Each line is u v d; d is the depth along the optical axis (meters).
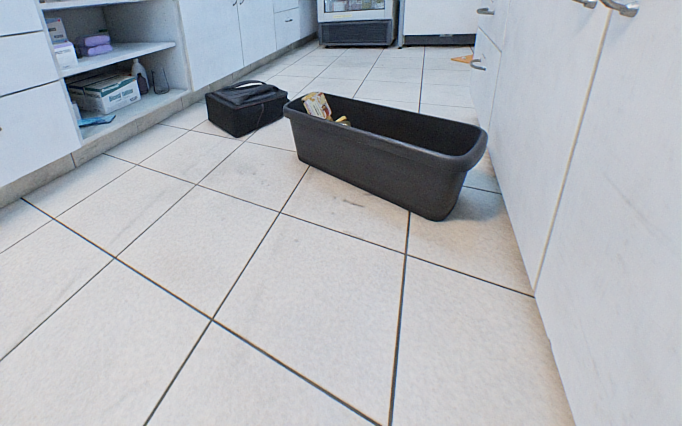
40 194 0.968
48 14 1.418
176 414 0.415
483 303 0.509
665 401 0.197
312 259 0.628
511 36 0.624
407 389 0.414
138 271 0.648
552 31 0.422
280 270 0.611
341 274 0.588
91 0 1.058
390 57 2.161
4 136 0.824
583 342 0.290
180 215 0.801
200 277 0.616
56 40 1.191
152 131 1.354
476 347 0.451
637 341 0.224
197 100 1.681
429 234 0.656
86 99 1.327
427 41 2.304
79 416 0.424
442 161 0.603
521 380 0.410
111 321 0.549
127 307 0.571
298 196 0.823
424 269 0.580
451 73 1.676
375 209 0.745
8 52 0.818
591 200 0.297
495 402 0.392
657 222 0.215
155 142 1.242
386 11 2.303
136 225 0.783
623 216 0.250
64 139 0.964
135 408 0.426
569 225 0.334
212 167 1.011
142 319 0.546
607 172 0.276
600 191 0.284
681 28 0.209
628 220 0.244
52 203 0.914
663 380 0.199
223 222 0.759
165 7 1.388
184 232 0.741
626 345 0.235
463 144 0.732
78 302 0.592
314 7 2.978
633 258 0.235
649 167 0.227
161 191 0.913
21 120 0.856
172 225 0.769
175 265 0.651
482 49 0.928
